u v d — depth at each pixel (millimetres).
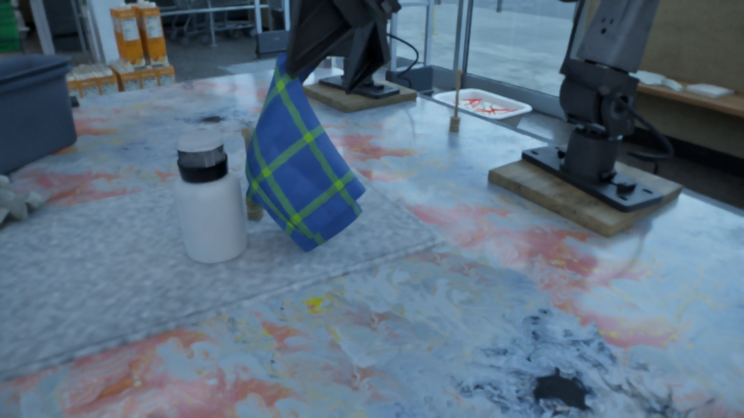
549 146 704
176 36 6029
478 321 406
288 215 439
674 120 2666
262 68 4607
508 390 340
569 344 381
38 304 408
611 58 521
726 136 2466
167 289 432
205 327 395
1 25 3869
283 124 427
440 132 831
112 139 790
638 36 517
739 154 2438
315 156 438
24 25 6906
